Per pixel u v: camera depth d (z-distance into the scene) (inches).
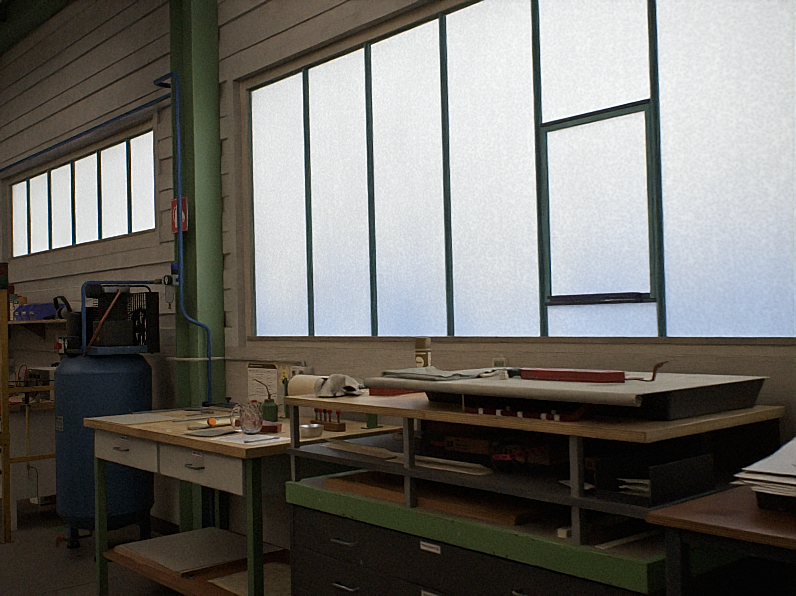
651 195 121.37
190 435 149.11
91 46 262.92
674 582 79.63
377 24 164.58
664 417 91.92
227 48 202.80
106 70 254.68
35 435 242.50
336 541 120.36
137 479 209.71
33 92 303.30
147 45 235.21
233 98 200.78
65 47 278.72
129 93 242.96
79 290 271.00
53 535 231.20
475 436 124.74
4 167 325.19
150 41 232.94
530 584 96.18
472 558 102.83
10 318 302.70
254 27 193.95
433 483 121.29
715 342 113.14
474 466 107.18
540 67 136.69
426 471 109.11
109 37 253.34
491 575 100.56
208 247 202.52
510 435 124.85
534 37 136.62
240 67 198.20
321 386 130.70
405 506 112.38
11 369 320.34
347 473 137.48
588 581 90.34
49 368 252.13
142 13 236.51
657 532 96.02
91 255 263.34
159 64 230.61
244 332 200.62
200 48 202.88
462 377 110.36
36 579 191.65
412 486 112.04
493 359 139.39
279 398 187.19
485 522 102.95
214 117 204.61
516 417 98.38
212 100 204.42
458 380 108.10
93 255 262.19
